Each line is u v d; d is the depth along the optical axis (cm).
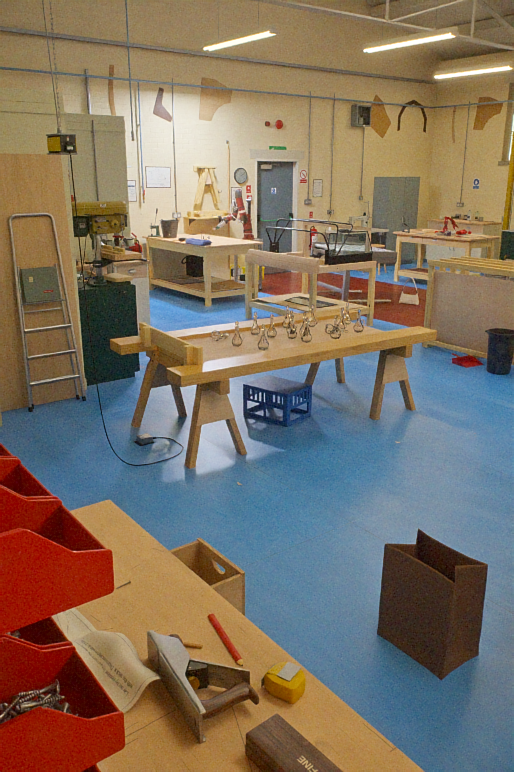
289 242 1261.3
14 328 526.4
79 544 55.9
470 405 553.2
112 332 598.8
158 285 1103.2
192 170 1090.4
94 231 575.0
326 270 768.1
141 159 1026.6
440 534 355.7
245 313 876.2
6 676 59.2
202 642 139.1
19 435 485.3
